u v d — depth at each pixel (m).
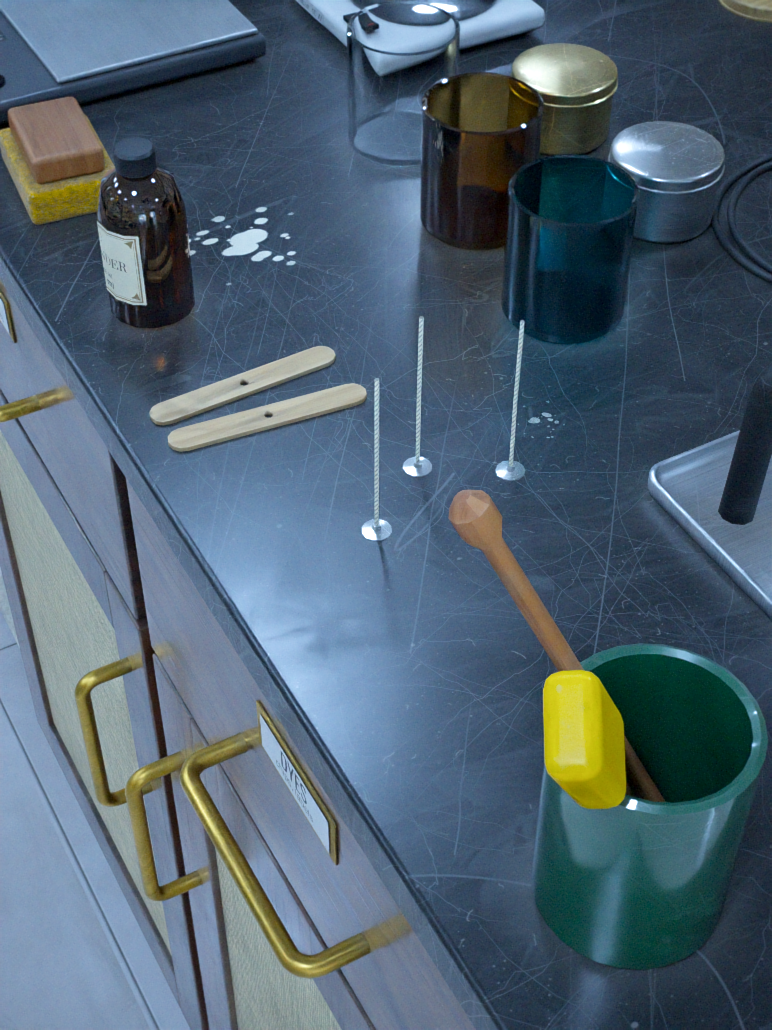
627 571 0.756
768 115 1.055
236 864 0.803
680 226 0.936
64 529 1.145
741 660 0.716
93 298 0.909
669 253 0.942
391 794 0.663
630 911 0.573
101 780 1.154
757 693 0.703
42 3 1.113
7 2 1.114
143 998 1.600
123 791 1.185
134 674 1.092
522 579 0.526
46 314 0.898
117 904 1.678
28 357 1.041
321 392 0.845
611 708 0.498
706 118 1.052
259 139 1.032
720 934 0.617
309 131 1.039
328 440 0.822
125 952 1.637
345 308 0.902
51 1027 1.578
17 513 1.366
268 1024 1.127
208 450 0.816
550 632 0.540
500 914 0.623
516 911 0.624
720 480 0.795
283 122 1.047
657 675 0.589
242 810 0.928
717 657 0.717
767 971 0.605
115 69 1.054
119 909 1.673
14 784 1.788
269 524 0.778
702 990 0.600
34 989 1.607
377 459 0.740
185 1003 1.433
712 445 0.803
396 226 0.961
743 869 0.638
